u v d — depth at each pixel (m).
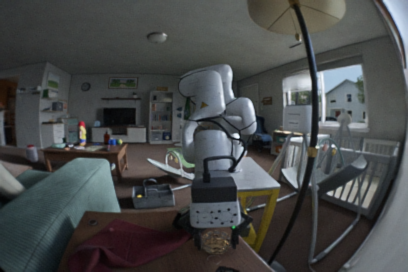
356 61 1.509
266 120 3.838
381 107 1.259
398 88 0.953
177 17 1.531
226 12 1.425
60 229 0.188
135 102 4.113
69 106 3.362
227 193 0.196
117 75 3.853
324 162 1.145
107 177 0.735
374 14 0.641
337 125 2.087
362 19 0.847
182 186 1.535
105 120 3.648
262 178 0.610
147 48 2.448
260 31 1.825
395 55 0.857
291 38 1.882
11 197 0.179
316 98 0.331
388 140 1.142
